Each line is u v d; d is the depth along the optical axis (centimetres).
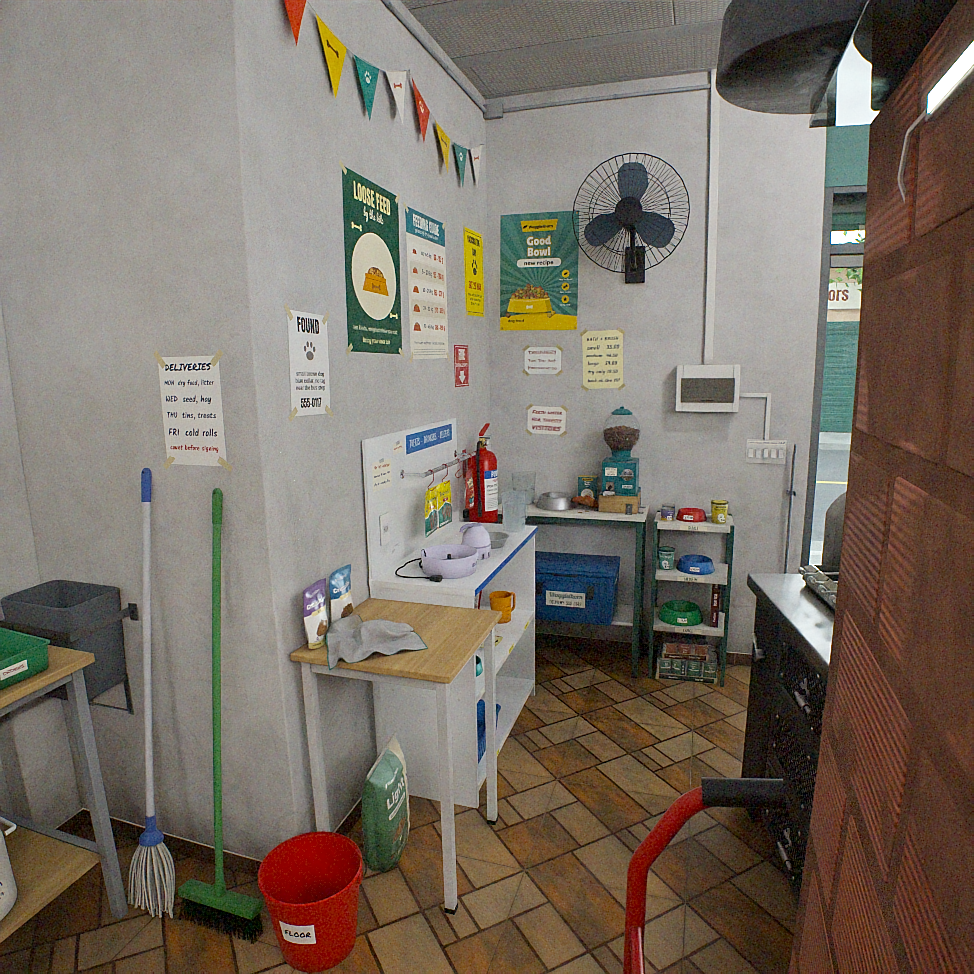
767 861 208.8
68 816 222.7
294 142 181.0
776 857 210.3
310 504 198.7
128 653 205.3
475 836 225.3
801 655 183.6
